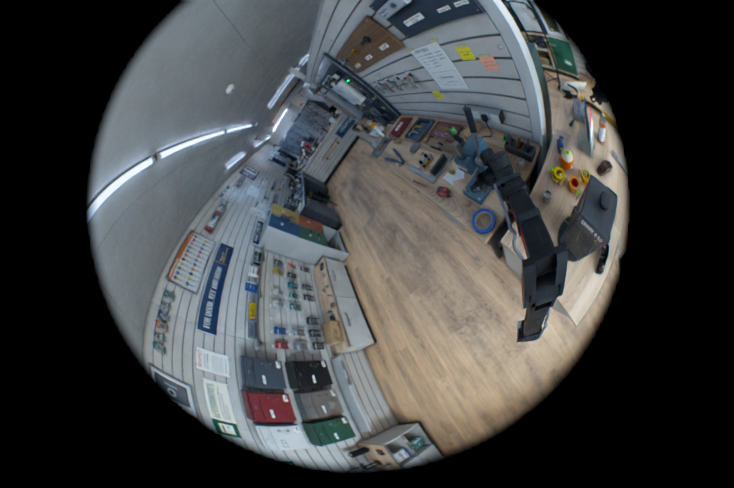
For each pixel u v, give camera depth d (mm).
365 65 964
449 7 190
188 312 699
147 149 325
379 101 1508
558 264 102
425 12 271
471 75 479
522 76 254
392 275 1869
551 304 105
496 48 242
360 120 2579
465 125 868
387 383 1089
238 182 2865
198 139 888
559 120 288
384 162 1430
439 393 676
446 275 1372
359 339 1415
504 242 460
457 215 734
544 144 432
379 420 622
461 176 790
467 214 692
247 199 2722
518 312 677
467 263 1260
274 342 1104
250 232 2168
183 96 436
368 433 417
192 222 1446
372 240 2409
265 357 902
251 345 923
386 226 2310
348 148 4571
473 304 1032
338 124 4130
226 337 815
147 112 206
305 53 2243
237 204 2407
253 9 332
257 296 1289
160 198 617
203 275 1124
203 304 890
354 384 1060
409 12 308
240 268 1576
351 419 588
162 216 692
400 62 738
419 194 2077
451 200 793
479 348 755
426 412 562
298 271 2206
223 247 1599
